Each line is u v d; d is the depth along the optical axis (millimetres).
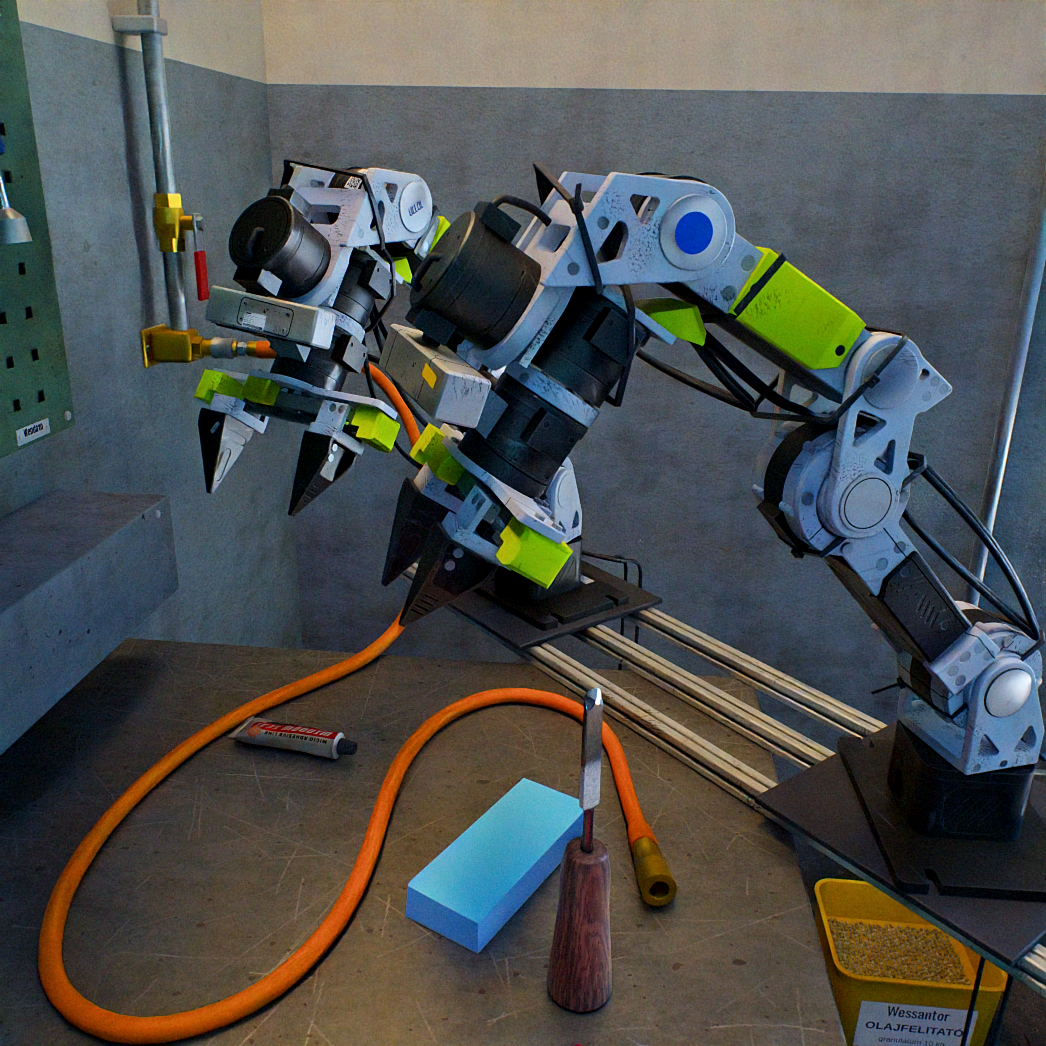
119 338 1057
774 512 589
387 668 985
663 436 1572
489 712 909
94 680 950
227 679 957
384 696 932
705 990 603
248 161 1395
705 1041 568
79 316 976
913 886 649
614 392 1555
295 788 791
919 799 692
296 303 650
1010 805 680
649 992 601
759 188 1432
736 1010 589
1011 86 1355
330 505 1670
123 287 1060
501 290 478
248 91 1382
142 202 1092
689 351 1522
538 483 522
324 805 771
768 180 1427
